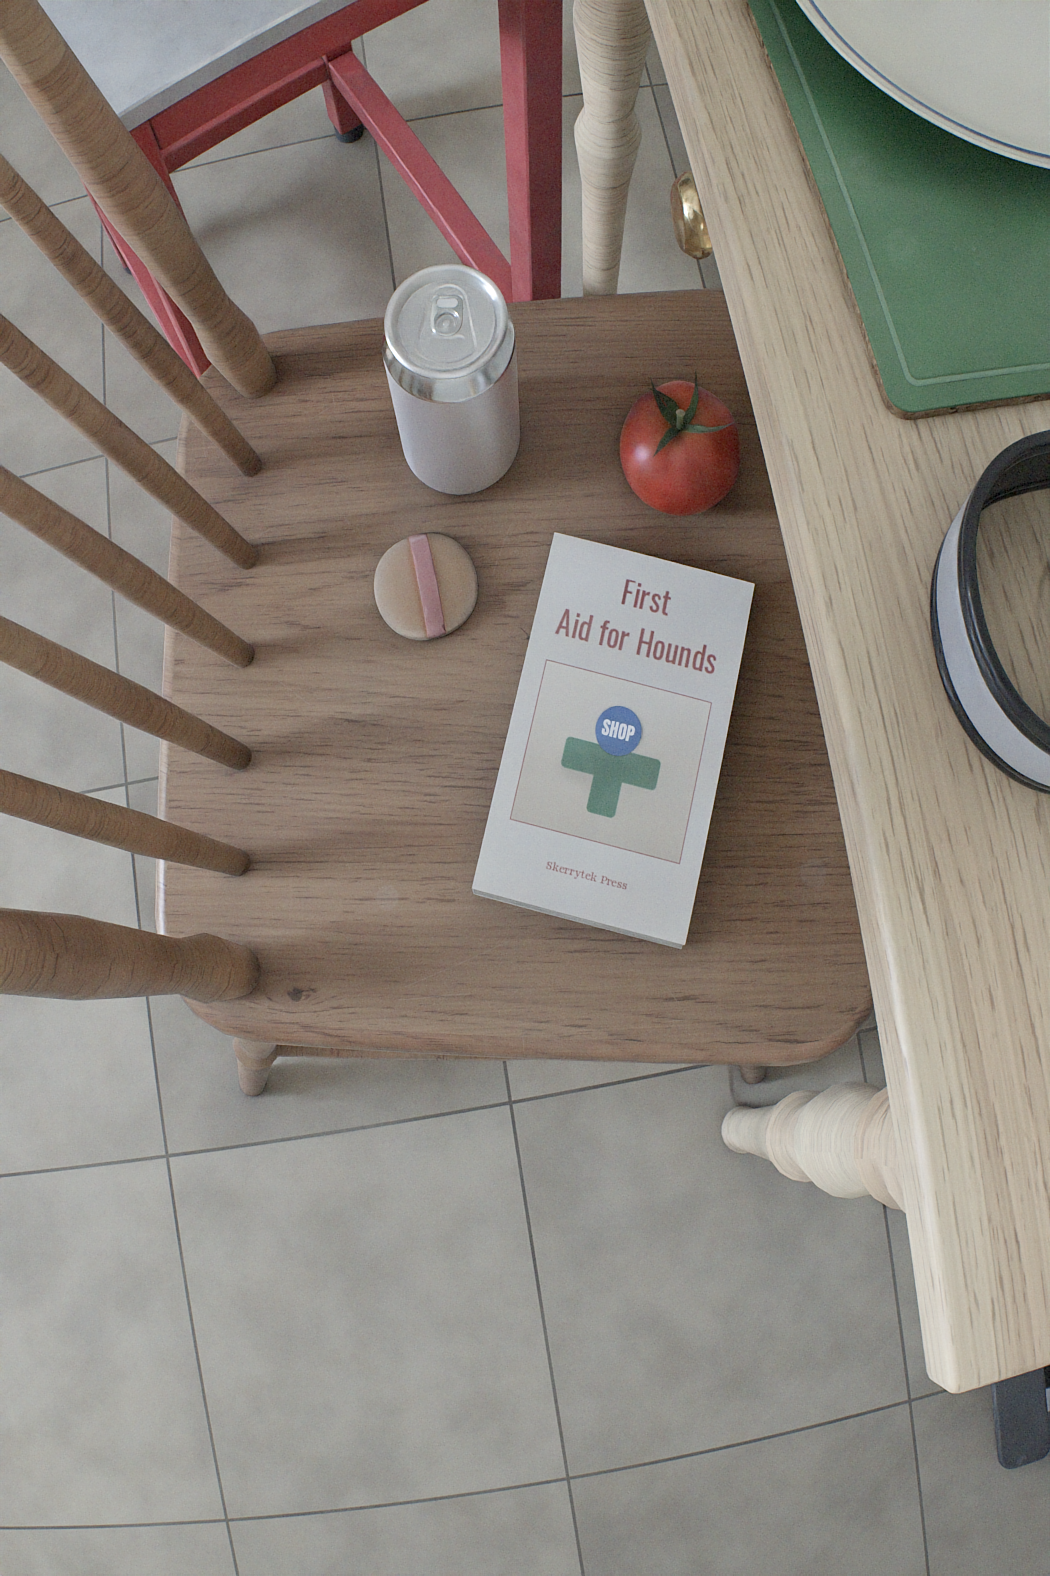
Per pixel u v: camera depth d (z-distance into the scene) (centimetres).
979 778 37.8
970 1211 35.4
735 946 67.0
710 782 66.8
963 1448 102.6
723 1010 66.4
